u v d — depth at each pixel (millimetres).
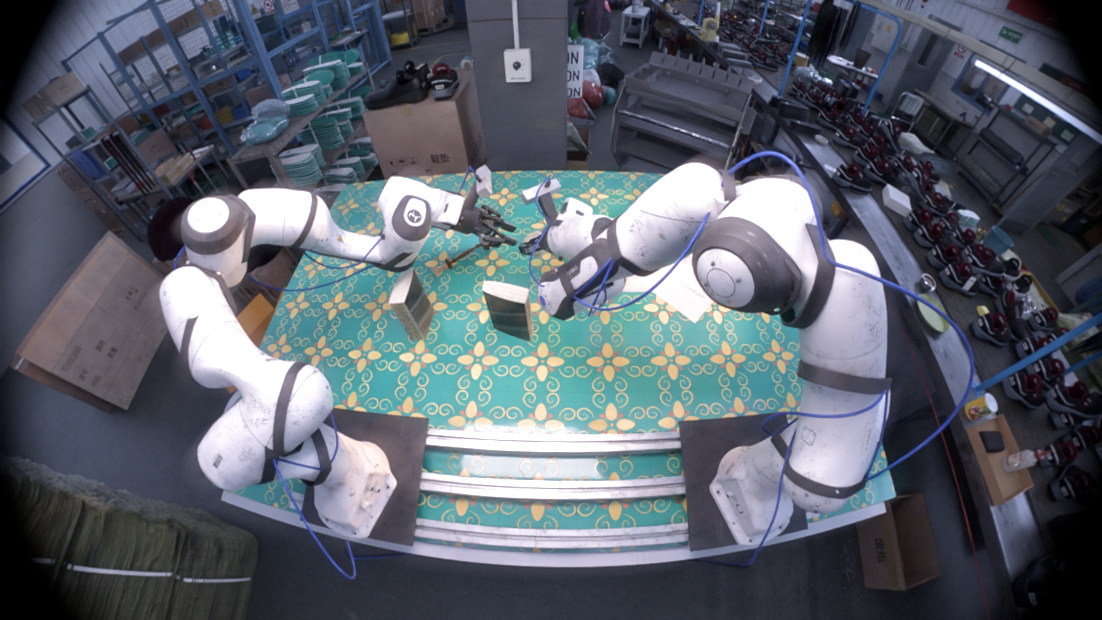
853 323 283
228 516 1265
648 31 6216
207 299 395
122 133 1402
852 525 1225
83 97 2190
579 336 949
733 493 614
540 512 692
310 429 432
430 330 966
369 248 738
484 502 704
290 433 404
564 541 622
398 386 866
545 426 808
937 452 1350
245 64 2506
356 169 2090
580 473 742
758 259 296
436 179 1390
